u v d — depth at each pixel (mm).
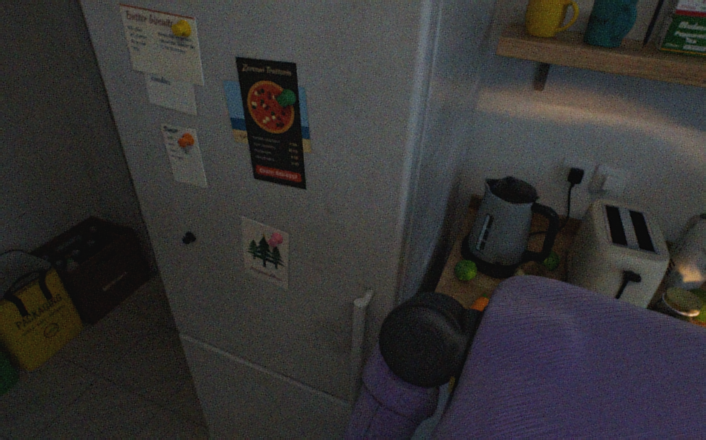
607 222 1017
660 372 434
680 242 1146
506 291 547
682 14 863
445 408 605
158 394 1762
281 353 1038
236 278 946
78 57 1727
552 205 1301
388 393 505
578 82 1100
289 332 978
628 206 1085
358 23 554
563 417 380
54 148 1939
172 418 1682
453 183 1184
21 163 1824
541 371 422
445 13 594
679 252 1080
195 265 981
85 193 2145
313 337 953
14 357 1749
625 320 499
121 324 2046
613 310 513
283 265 859
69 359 1871
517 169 1284
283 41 607
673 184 1141
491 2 969
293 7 576
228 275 952
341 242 769
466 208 1420
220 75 679
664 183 1148
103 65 763
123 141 850
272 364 1082
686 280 1084
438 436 394
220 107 712
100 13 704
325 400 1077
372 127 626
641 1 966
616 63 875
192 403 1739
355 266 788
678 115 1054
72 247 2117
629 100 1078
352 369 857
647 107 1071
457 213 1443
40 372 1811
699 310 938
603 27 889
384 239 728
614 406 394
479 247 1121
